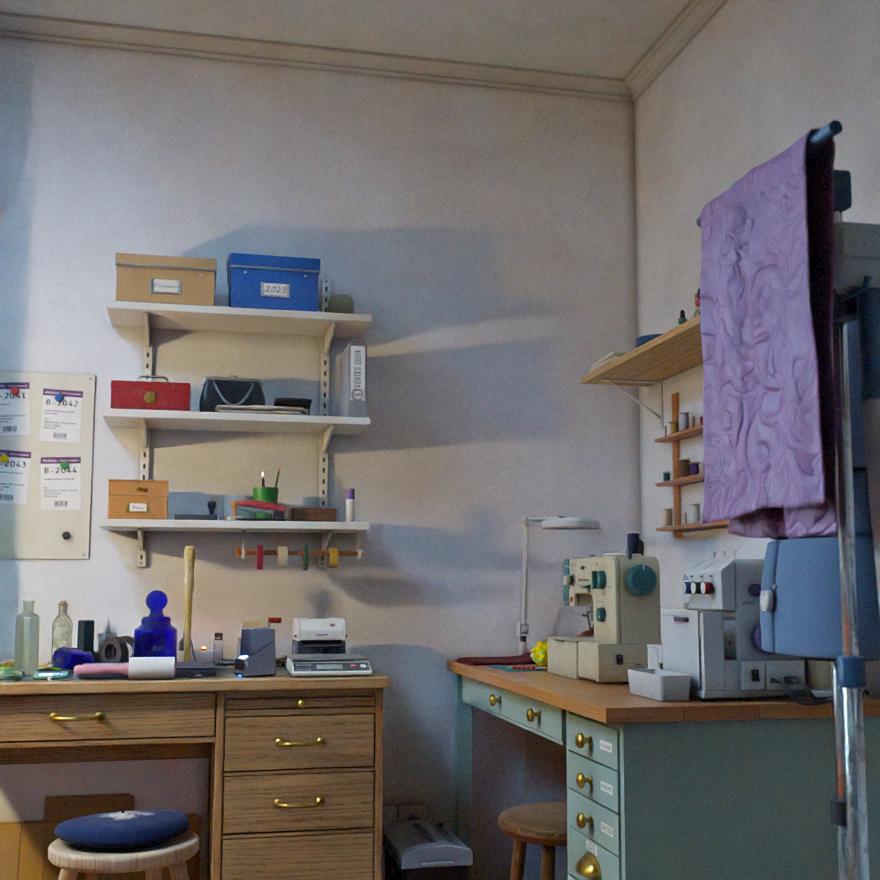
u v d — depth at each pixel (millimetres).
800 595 1751
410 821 2990
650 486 3426
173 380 3213
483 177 3491
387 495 3317
